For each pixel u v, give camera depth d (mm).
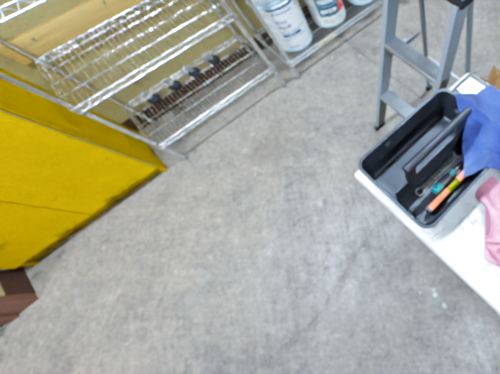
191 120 1676
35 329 1270
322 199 1489
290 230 1430
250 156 1585
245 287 1331
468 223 697
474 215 705
